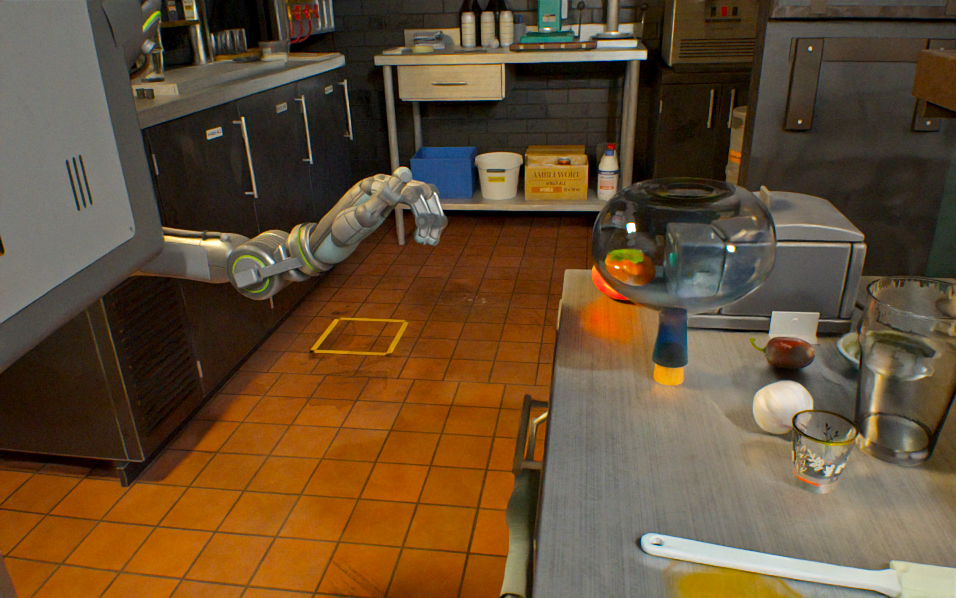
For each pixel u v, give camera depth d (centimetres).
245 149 226.7
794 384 63.4
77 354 169.4
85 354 169.1
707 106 309.4
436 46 349.6
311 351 254.3
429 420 210.6
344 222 79.5
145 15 62.3
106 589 154.0
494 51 325.2
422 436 203.1
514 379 231.3
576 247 348.6
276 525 171.4
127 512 177.5
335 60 297.2
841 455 54.8
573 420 67.7
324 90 291.3
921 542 51.6
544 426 205.8
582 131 381.2
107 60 53.4
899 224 183.6
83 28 50.0
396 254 347.7
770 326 82.4
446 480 184.6
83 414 176.8
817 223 77.9
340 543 165.0
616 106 373.5
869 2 160.4
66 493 184.9
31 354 171.7
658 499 57.1
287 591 152.4
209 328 208.5
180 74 218.8
